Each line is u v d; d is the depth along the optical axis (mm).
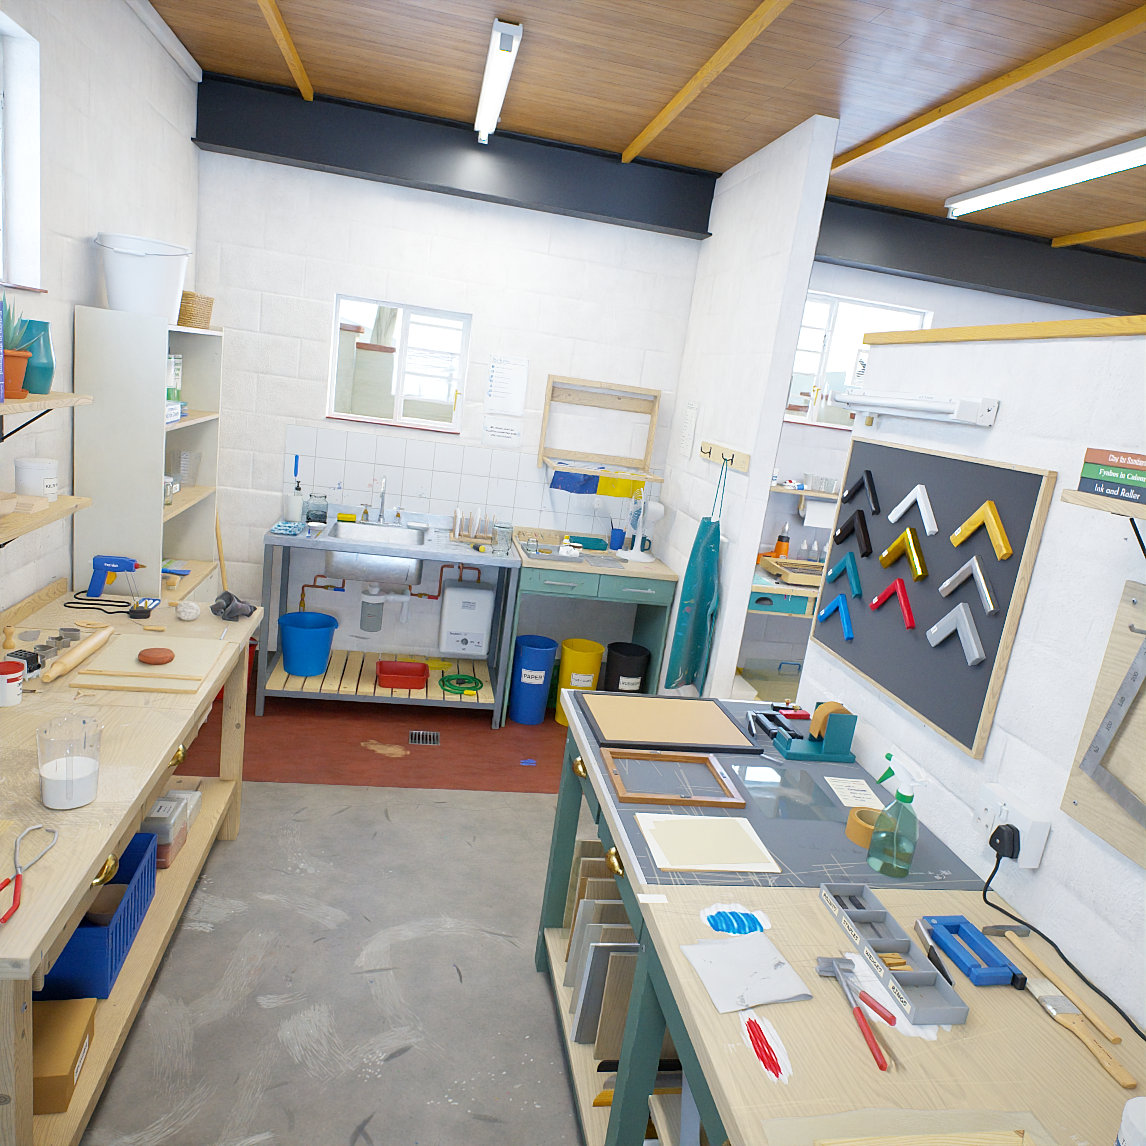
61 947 1428
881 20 2383
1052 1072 1218
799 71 2820
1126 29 2156
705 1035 1194
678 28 2621
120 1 2859
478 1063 2205
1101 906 1453
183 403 3196
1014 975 1412
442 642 4499
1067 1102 1165
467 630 4503
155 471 2861
